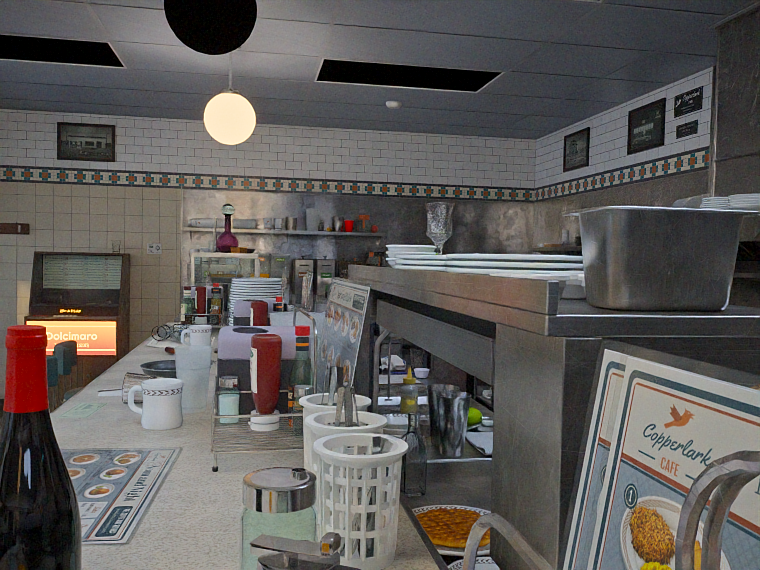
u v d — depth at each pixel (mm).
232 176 6597
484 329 1076
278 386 1255
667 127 4863
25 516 507
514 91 5168
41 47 4334
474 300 808
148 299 6503
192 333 2558
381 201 6870
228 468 1157
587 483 379
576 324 612
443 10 3533
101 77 5036
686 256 676
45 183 6298
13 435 518
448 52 4240
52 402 5851
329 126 6703
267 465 1179
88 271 6253
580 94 5215
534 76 4741
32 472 516
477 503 1618
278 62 4545
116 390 1767
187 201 6531
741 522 258
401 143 6883
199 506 979
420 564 808
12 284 6281
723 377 659
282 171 6681
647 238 666
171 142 6483
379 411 2227
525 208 7149
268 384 1241
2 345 6286
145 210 6465
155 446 1280
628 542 326
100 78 5066
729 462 142
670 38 3885
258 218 6658
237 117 4025
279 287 2986
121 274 6101
